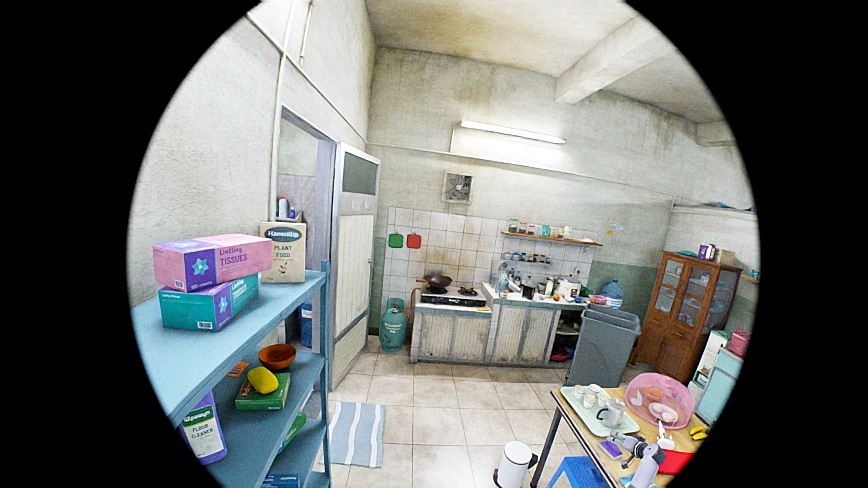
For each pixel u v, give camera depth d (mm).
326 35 1380
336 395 2265
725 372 2004
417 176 3019
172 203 598
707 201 3394
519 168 3094
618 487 888
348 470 1597
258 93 895
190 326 454
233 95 761
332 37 1471
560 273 3409
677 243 3261
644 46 1601
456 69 2806
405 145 2938
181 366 356
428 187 3055
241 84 787
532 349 2980
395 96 2818
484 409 2332
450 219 3145
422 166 3001
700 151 3228
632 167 3200
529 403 2464
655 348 2932
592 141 3093
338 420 1985
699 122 3068
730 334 2236
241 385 758
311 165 2904
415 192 3054
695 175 3295
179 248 448
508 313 2859
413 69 2771
